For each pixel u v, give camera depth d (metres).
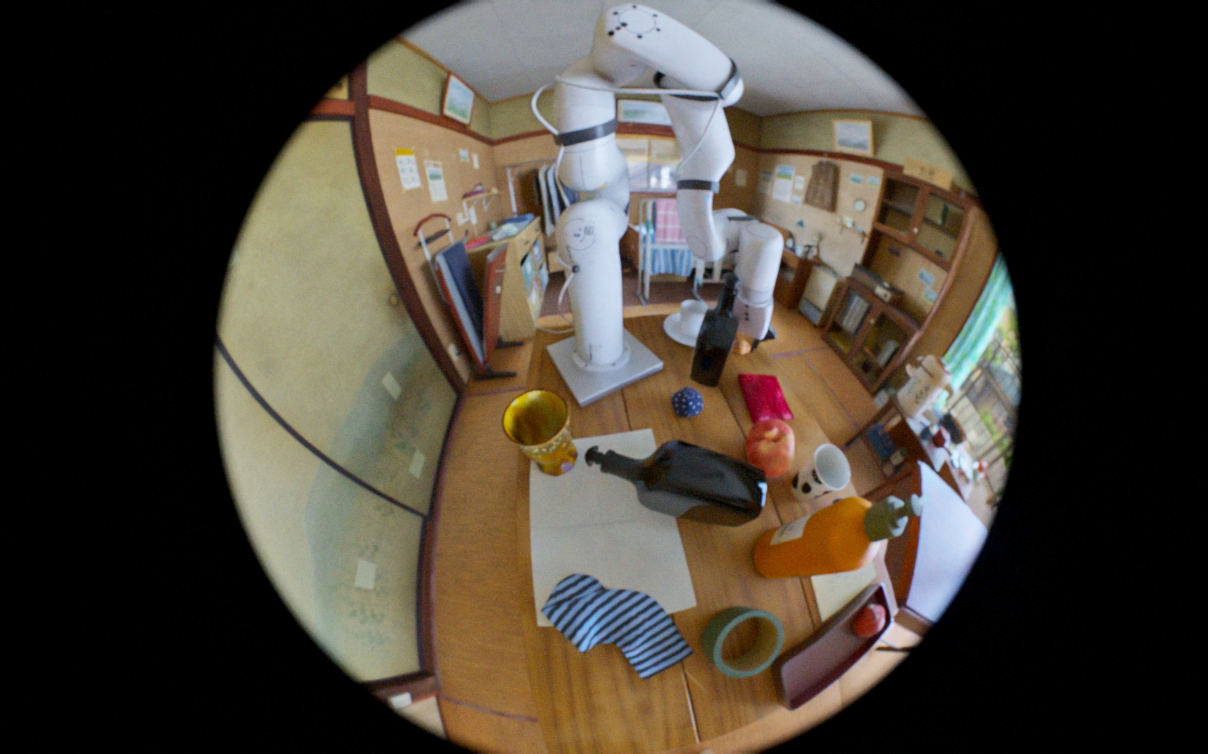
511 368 1.555
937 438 0.387
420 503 0.755
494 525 0.828
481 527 0.813
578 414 0.428
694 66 0.097
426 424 0.965
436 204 0.968
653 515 0.296
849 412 1.134
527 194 2.180
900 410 0.591
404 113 0.368
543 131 1.629
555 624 0.174
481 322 1.373
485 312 1.155
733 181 2.278
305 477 0.240
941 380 0.370
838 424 1.085
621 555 0.256
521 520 0.288
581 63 0.132
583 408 0.438
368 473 0.509
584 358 0.478
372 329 0.627
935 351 0.676
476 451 1.098
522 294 1.540
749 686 0.085
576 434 0.398
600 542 0.270
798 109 0.953
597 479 0.339
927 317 0.636
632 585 0.224
